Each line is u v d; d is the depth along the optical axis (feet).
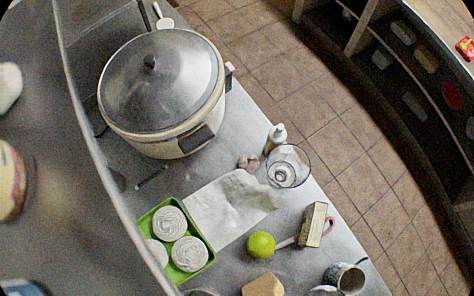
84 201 0.612
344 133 5.311
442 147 4.812
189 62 1.786
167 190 2.269
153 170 2.322
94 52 1.939
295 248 2.129
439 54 4.244
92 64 2.037
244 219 2.192
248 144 2.411
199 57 1.833
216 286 2.022
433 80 3.989
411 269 4.366
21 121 0.686
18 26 0.859
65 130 0.674
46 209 0.598
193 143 1.829
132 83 1.711
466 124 3.545
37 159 0.644
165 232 2.032
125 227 0.596
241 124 2.471
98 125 2.455
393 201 4.861
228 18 6.270
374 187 4.957
